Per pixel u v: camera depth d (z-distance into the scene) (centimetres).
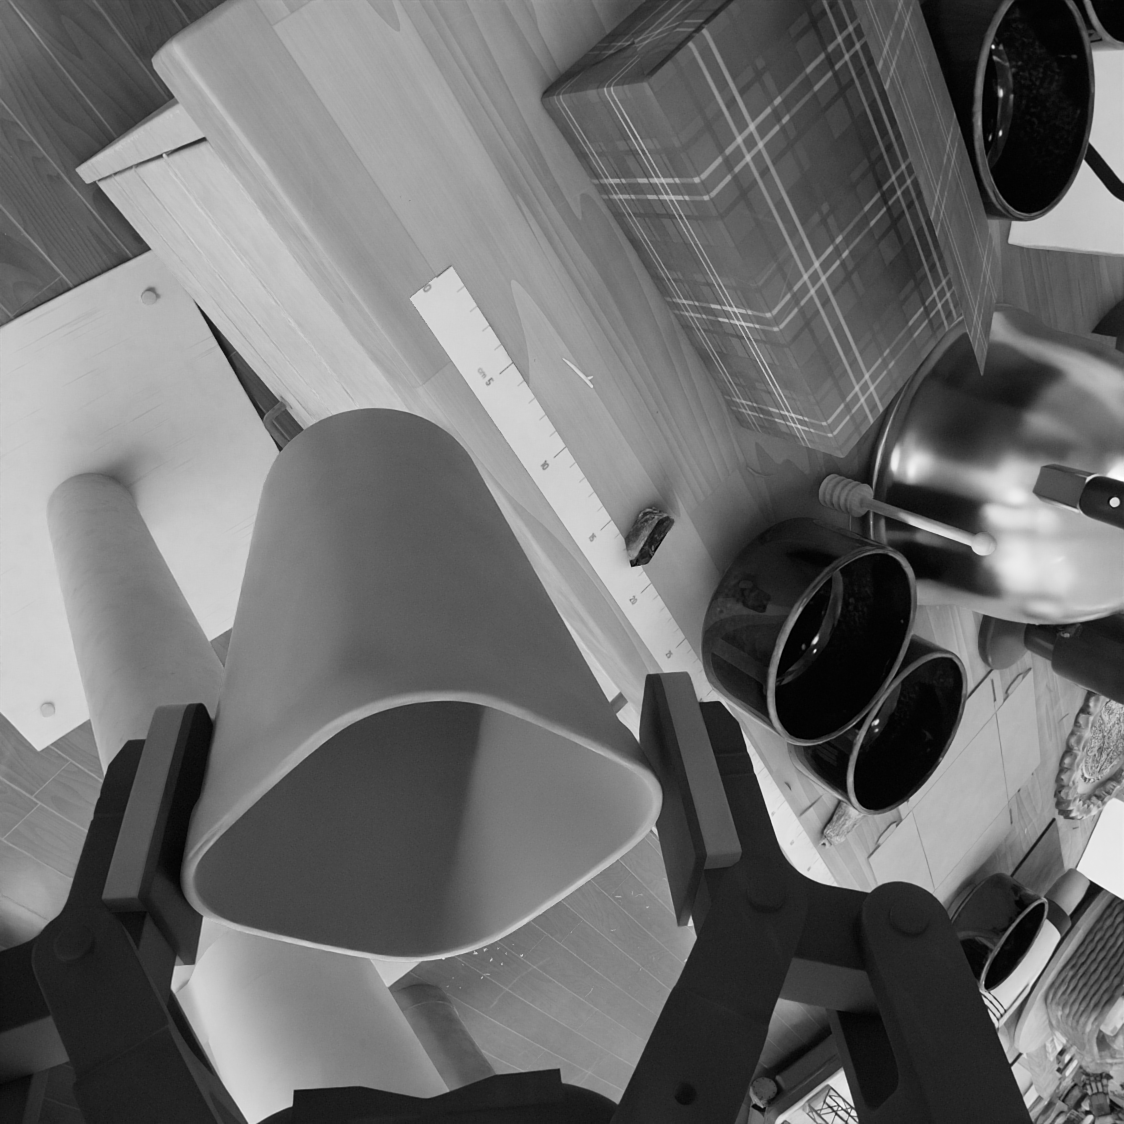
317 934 14.0
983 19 36.0
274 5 26.7
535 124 33.3
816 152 32.7
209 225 60.2
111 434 108.2
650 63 28.2
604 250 37.1
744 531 48.4
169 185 60.4
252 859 13.9
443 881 16.1
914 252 37.9
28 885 122.8
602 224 36.6
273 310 66.0
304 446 17.5
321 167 29.5
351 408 72.3
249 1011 37.1
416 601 12.4
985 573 49.9
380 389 57.8
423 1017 168.9
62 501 100.8
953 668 54.4
